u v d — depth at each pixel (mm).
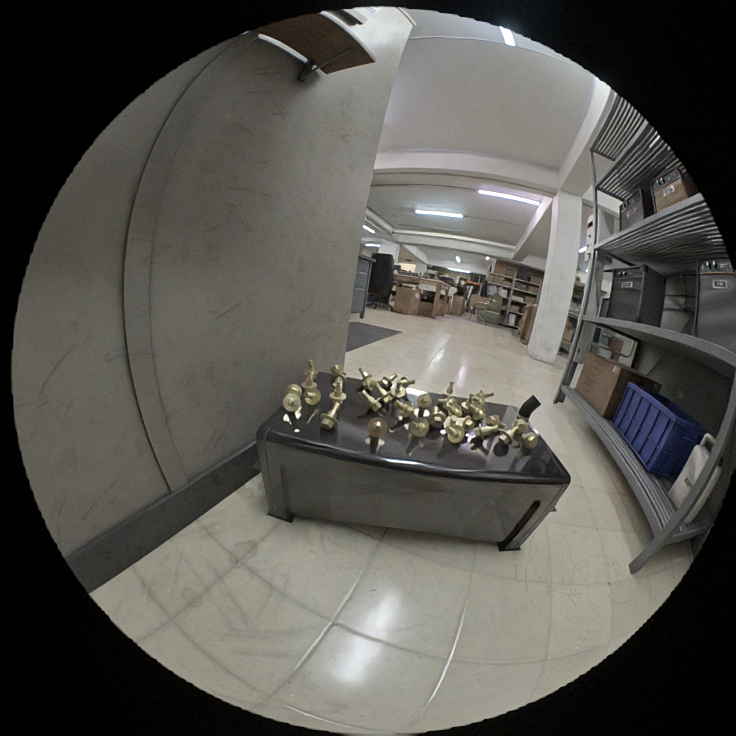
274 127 267
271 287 441
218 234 292
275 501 401
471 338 3276
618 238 667
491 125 1527
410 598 296
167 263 232
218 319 350
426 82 1072
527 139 1529
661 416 425
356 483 369
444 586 320
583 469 671
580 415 1169
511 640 185
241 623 187
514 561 362
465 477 332
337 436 376
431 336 2816
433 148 2364
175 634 98
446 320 5286
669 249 427
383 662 172
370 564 360
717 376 244
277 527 398
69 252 79
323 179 449
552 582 289
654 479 378
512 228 4753
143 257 190
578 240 2050
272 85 190
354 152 495
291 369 577
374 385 517
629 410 642
